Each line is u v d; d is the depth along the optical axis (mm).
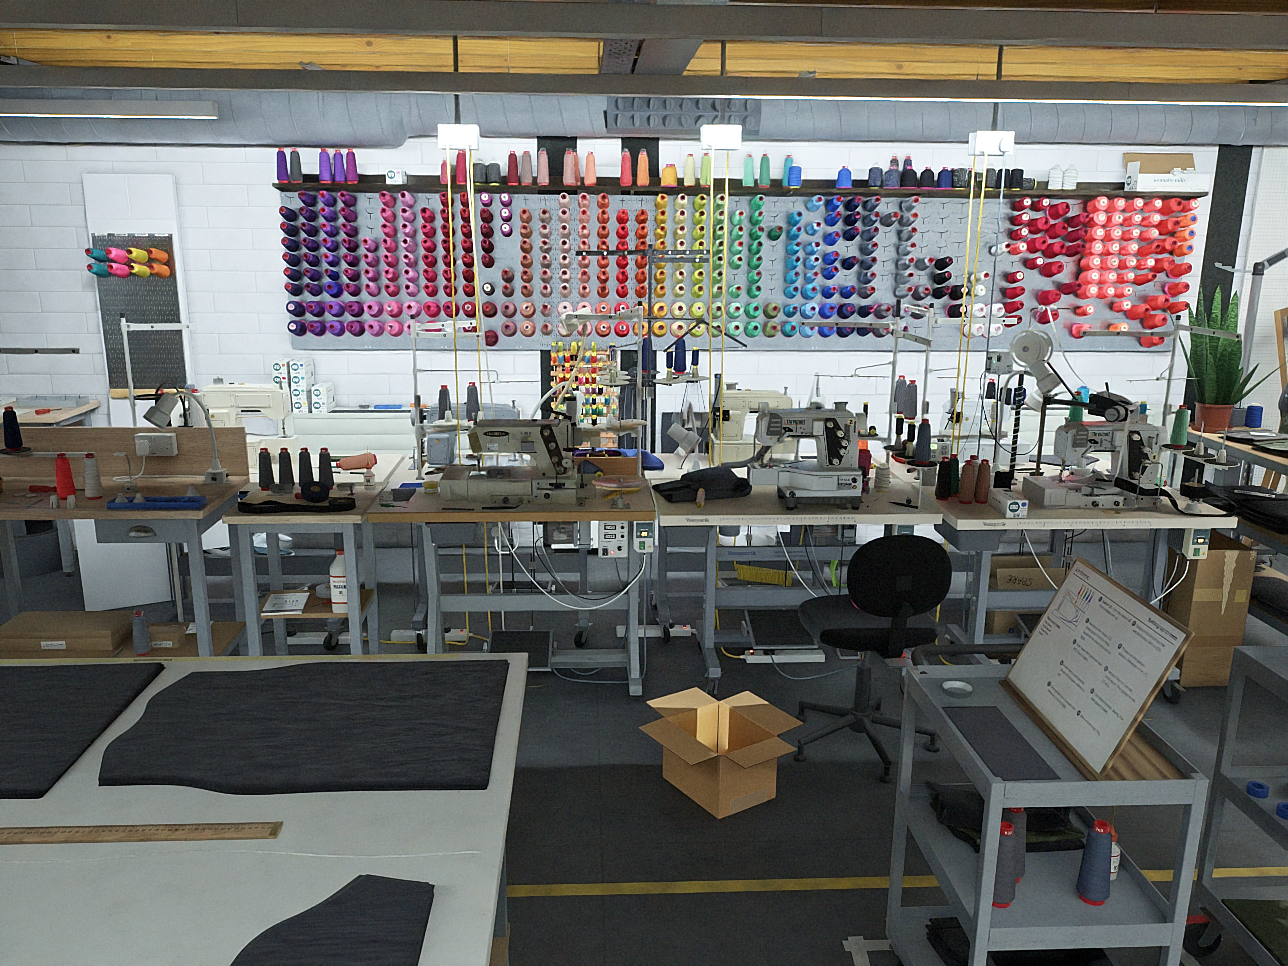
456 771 1750
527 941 2654
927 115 5082
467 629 4411
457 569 4569
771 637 4122
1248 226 5658
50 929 1366
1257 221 5628
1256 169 5584
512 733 1901
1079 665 2079
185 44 4301
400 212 5252
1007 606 4183
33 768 1748
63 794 1687
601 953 2612
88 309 5463
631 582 4113
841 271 5609
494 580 5341
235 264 5444
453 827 1604
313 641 4508
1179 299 5739
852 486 3841
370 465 4094
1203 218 5634
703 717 3493
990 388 5641
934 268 5609
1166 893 2866
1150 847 3079
